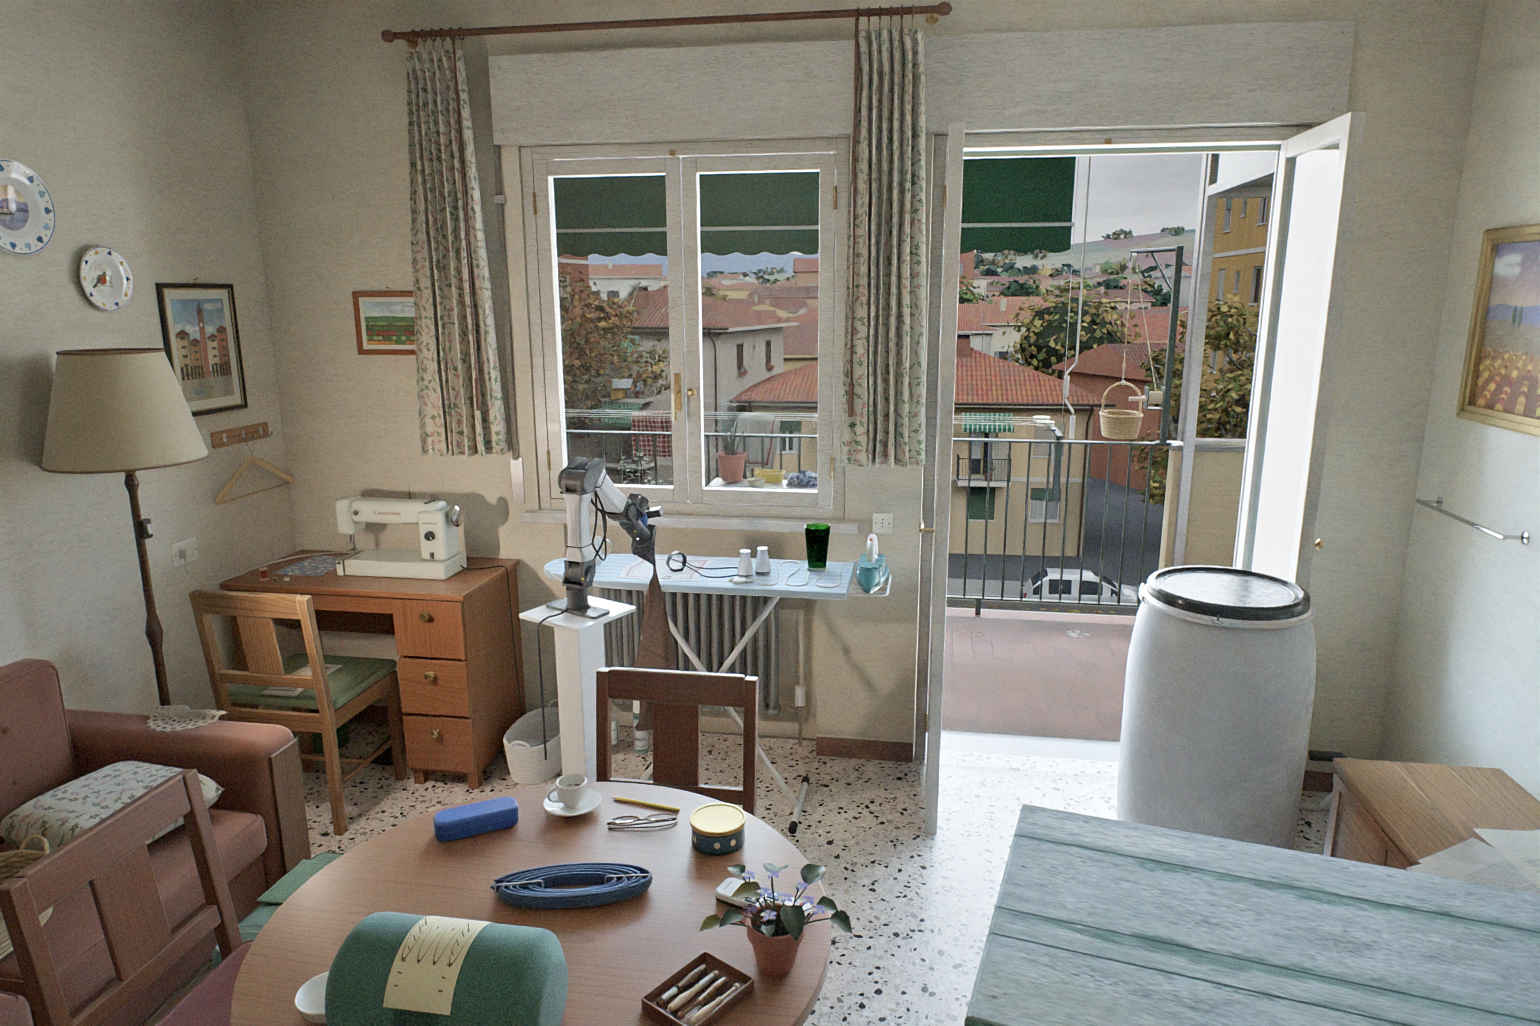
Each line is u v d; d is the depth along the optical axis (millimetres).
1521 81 2745
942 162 3295
